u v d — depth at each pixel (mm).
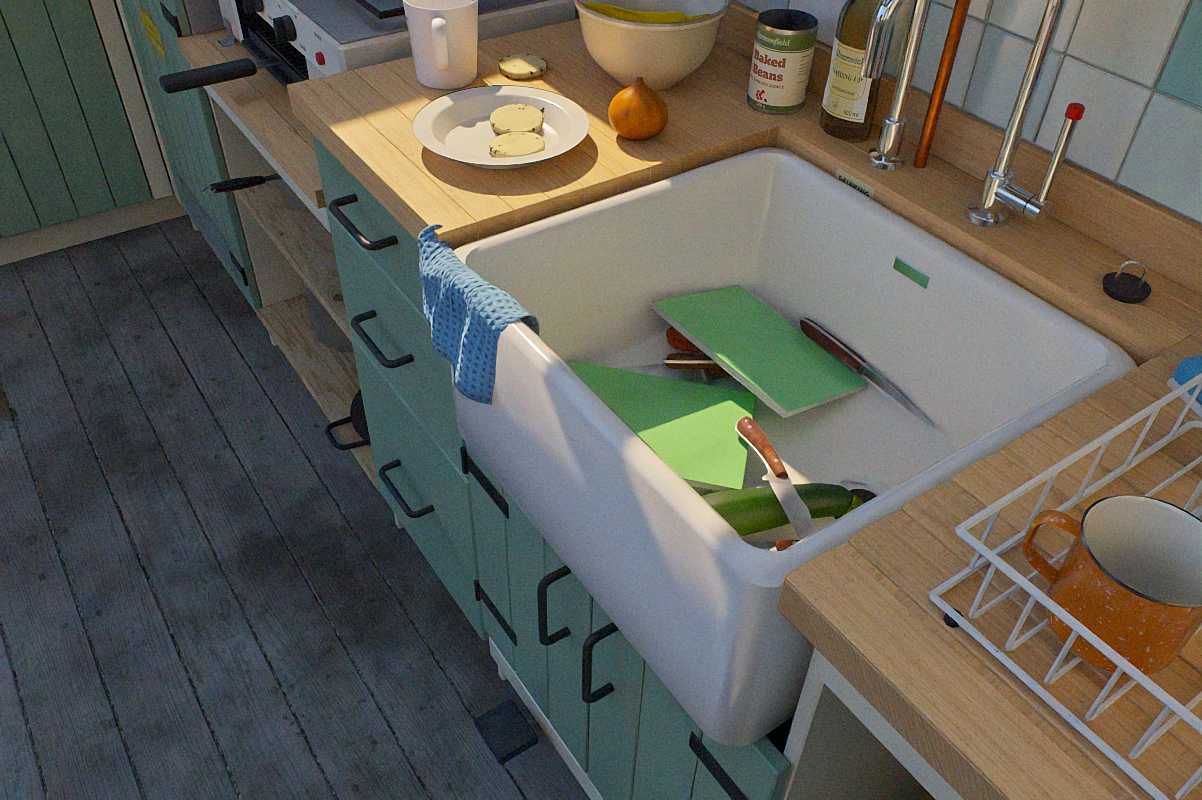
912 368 1137
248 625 1708
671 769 1074
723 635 772
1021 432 830
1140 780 572
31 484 1944
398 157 1134
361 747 1542
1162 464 783
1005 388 1033
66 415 2096
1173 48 906
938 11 1101
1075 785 577
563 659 1253
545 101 1203
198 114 1930
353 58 1338
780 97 1227
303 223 1902
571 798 1489
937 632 661
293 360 2072
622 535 864
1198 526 612
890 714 643
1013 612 675
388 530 1878
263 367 2232
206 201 2218
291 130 1522
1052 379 979
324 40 1356
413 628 1712
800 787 916
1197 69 895
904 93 1093
